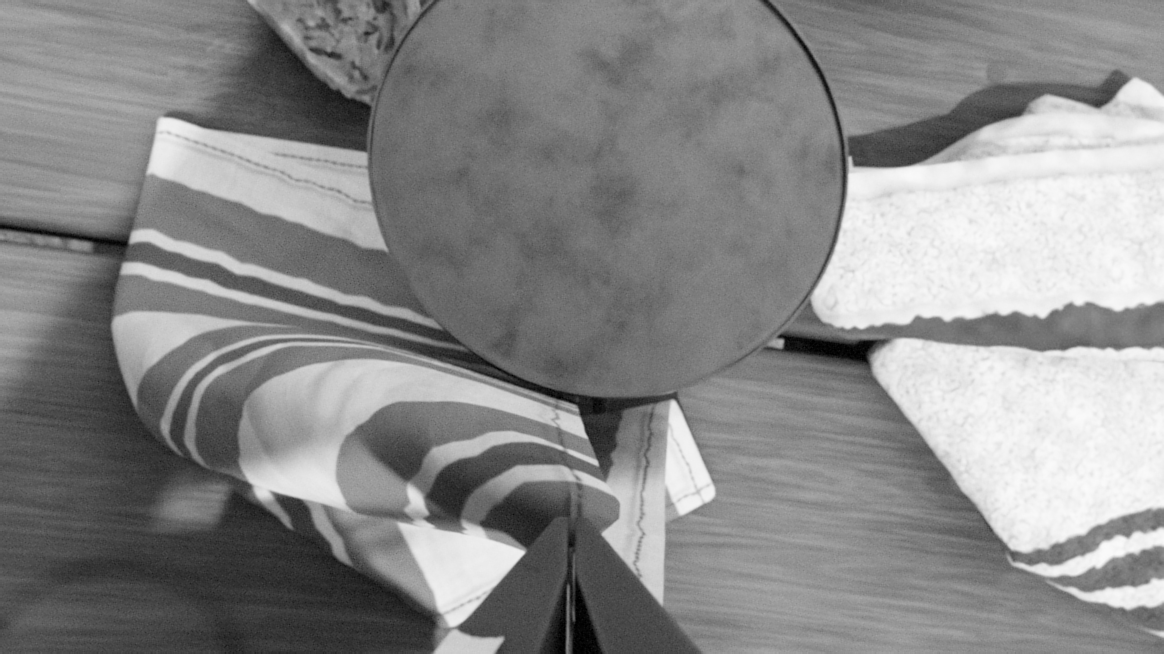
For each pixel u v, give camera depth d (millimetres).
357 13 338
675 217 261
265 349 239
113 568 329
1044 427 337
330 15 339
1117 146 345
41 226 338
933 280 330
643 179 262
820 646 359
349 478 189
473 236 255
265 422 213
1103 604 360
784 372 364
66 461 329
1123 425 340
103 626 327
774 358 364
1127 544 349
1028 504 339
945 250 332
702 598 354
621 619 97
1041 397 338
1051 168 336
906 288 331
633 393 249
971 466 343
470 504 151
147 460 332
